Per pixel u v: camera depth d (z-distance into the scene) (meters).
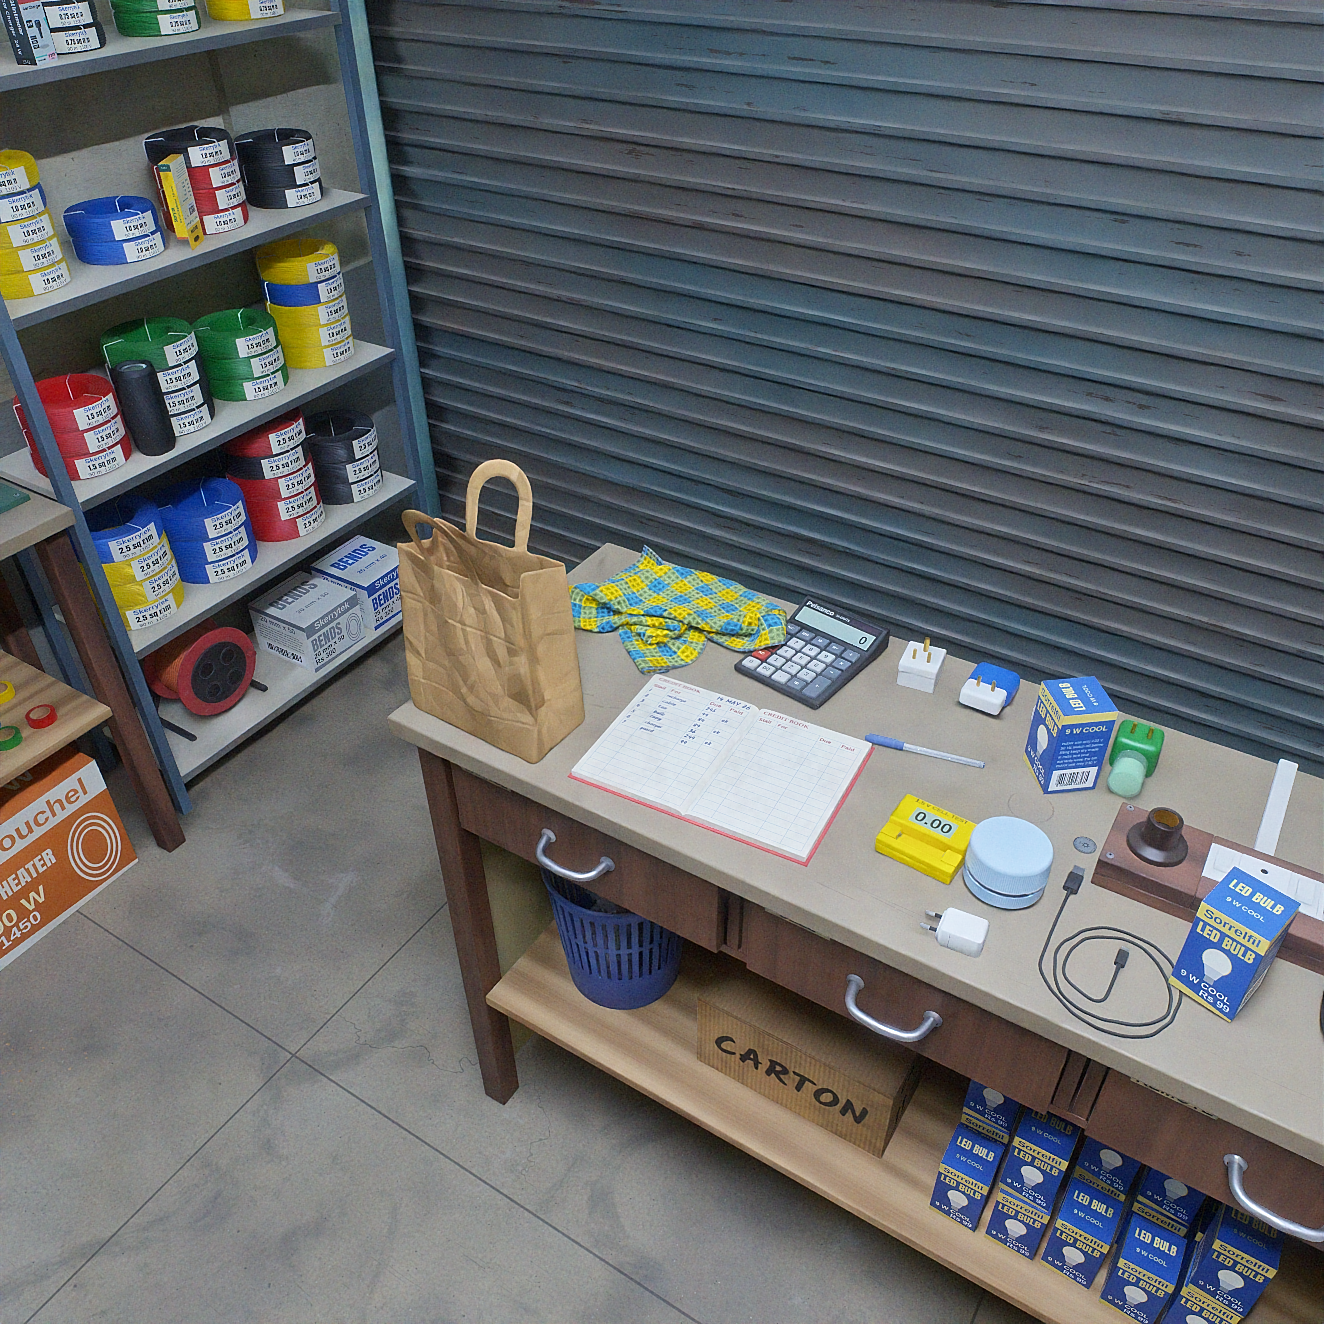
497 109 2.496
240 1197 1.858
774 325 2.409
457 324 2.903
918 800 1.265
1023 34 1.865
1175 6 1.724
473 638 1.293
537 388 2.874
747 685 1.480
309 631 2.748
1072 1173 1.516
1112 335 2.033
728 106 2.195
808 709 1.440
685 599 1.589
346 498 2.770
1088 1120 1.182
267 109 2.467
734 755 1.358
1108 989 1.093
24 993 2.183
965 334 2.192
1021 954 1.133
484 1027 1.852
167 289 2.435
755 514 2.706
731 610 1.585
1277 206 1.800
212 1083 2.025
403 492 2.842
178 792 2.526
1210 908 1.022
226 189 2.207
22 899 2.221
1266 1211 1.023
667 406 2.675
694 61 2.184
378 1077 2.032
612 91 2.314
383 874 2.417
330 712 2.848
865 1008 1.252
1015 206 2.017
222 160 2.180
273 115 2.485
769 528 2.694
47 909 2.281
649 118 2.311
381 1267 1.767
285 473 2.552
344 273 2.801
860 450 2.457
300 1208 1.843
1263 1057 1.037
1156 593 2.261
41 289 1.963
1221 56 1.733
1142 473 2.147
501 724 1.350
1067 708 1.250
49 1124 1.964
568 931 1.821
